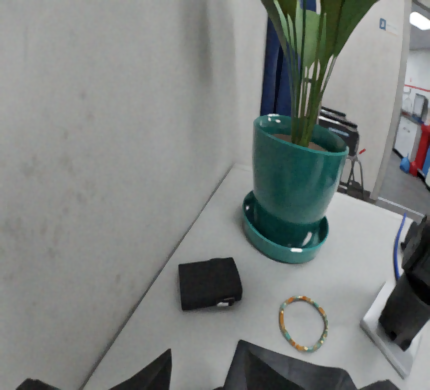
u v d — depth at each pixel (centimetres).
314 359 16.0
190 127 25.9
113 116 13.7
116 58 12.4
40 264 9.3
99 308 15.1
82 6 8.3
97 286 14.7
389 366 13.2
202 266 23.3
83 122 11.2
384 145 168.9
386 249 27.2
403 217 33.8
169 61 18.5
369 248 27.7
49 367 9.5
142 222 19.9
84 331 13.4
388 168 286.3
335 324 18.7
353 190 204.3
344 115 168.9
